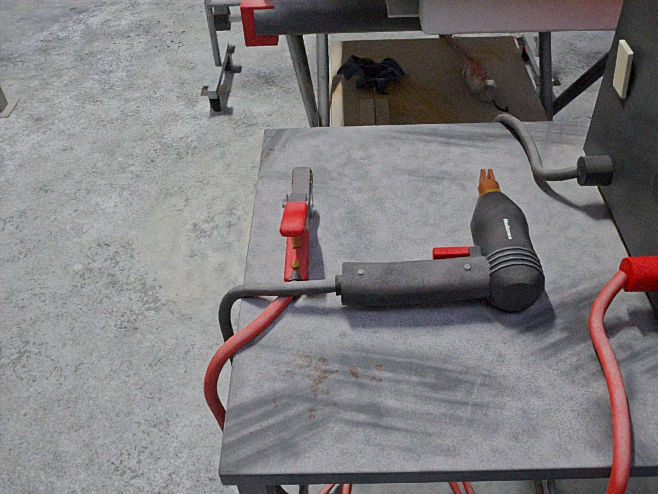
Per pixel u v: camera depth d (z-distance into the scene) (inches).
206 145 81.33
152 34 104.01
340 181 27.58
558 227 25.09
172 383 56.14
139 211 72.69
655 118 20.87
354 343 21.46
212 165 78.31
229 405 19.94
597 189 26.63
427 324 21.92
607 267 23.49
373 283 21.37
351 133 30.08
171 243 68.77
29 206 74.04
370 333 21.74
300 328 21.99
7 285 65.20
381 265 21.89
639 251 22.33
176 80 93.17
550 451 18.46
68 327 61.01
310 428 19.27
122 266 66.57
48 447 52.07
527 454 18.42
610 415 19.20
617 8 31.71
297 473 18.31
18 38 105.11
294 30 37.07
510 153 28.58
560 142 29.04
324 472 18.29
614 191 24.34
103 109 88.34
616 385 19.06
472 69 56.64
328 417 19.52
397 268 21.69
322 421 19.43
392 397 19.94
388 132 30.04
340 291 21.79
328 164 28.45
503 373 20.41
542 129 29.81
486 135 29.61
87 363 57.95
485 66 61.03
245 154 79.66
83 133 84.33
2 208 73.97
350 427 19.25
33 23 108.95
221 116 85.95
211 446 51.72
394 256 24.28
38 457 51.45
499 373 20.42
